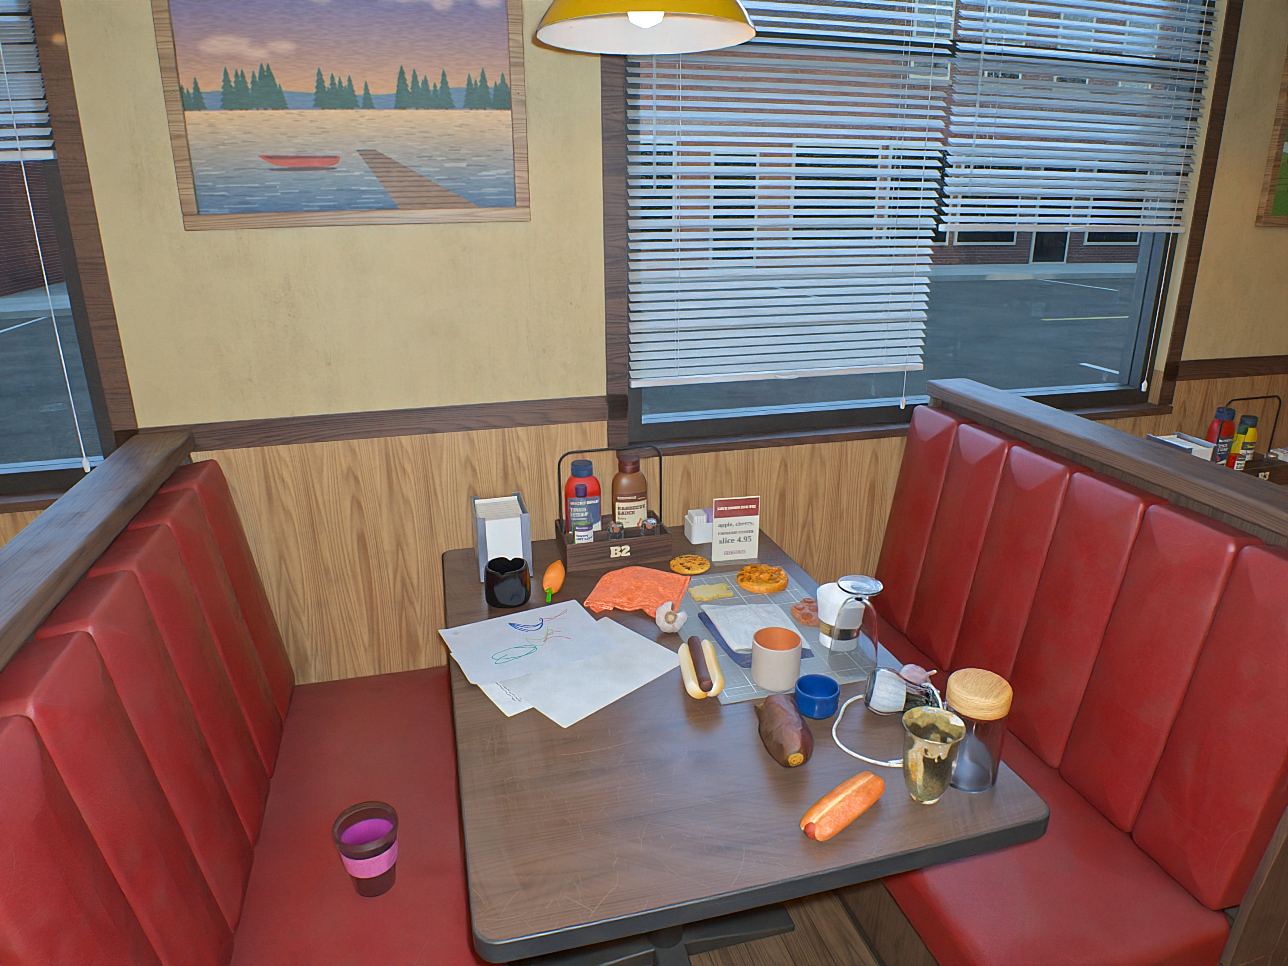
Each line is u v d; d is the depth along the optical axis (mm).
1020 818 1033
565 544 1739
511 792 1094
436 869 1339
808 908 1800
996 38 1854
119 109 1461
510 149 1649
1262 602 1161
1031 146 1968
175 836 1059
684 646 1369
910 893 1348
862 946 1701
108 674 1006
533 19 1592
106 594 1077
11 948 717
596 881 947
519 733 1218
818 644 1451
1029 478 1641
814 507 2124
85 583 1123
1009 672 1693
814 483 2101
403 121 1582
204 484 1544
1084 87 1945
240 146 1523
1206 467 1386
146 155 1497
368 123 1567
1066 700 1528
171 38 1427
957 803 1063
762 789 1096
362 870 1241
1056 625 1549
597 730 1224
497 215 1673
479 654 1430
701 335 1910
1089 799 1464
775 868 963
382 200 1619
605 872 960
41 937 744
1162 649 1324
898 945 1490
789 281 1931
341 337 1695
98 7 1400
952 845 1000
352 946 1186
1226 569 1236
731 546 1782
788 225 1875
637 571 1702
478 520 1648
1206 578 1260
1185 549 1293
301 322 1665
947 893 1293
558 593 1654
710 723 1238
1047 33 1881
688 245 1833
